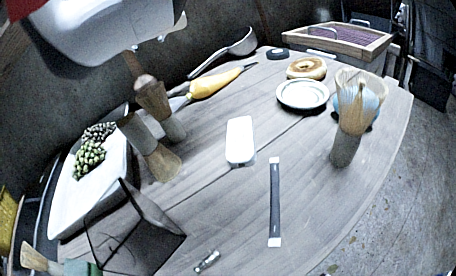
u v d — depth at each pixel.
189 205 0.193
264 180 0.189
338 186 0.149
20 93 0.225
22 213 0.269
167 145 0.295
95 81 0.420
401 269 0.267
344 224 0.118
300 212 0.147
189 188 0.212
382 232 0.504
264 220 0.154
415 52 1.468
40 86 0.285
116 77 0.458
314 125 0.223
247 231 0.151
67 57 0.088
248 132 0.228
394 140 0.149
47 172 0.379
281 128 0.240
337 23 0.587
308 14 0.682
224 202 0.183
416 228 0.362
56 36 0.064
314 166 0.178
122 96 0.505
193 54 0.560
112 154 0.336
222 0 0.479
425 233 0.287
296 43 0.510
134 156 0.306
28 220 0.291
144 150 0.197
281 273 0.109
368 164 0.149
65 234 0.171
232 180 0.202
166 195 0.213
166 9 0.117
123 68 0.456
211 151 0.250
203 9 0.473
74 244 0.172
